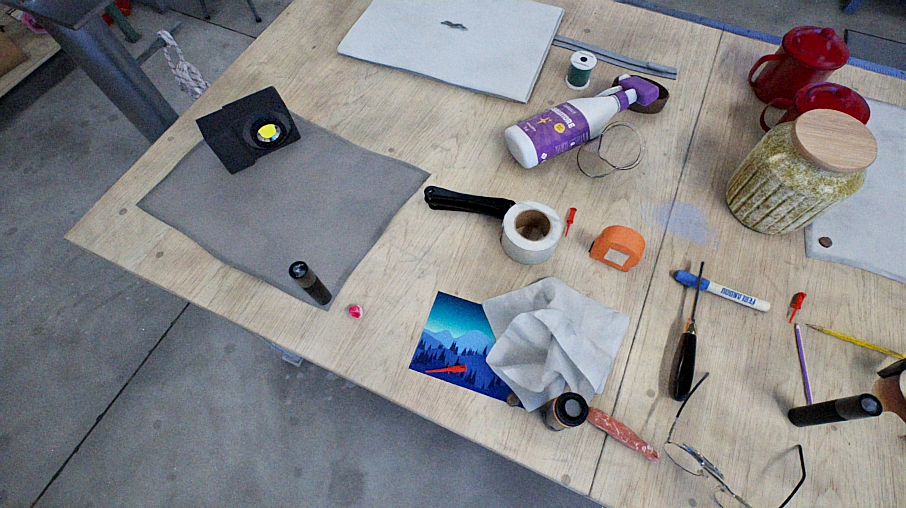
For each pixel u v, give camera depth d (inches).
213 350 61.15
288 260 27.81
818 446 23.10
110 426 56.79
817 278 27.34
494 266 27.73
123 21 85.88
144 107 41.86
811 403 23.84
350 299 26.76
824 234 28.60
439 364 25.00
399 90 34.45
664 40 36.96
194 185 30.43
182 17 92.32
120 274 66.27
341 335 25.77
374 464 54.79
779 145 25.28
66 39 34.82
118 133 78.42
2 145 77.25
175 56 87.12
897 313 26.33
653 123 32.93
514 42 35.75
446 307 26.51
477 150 31.82
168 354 60.91
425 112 33.44
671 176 30.78
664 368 24.90
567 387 24.45
